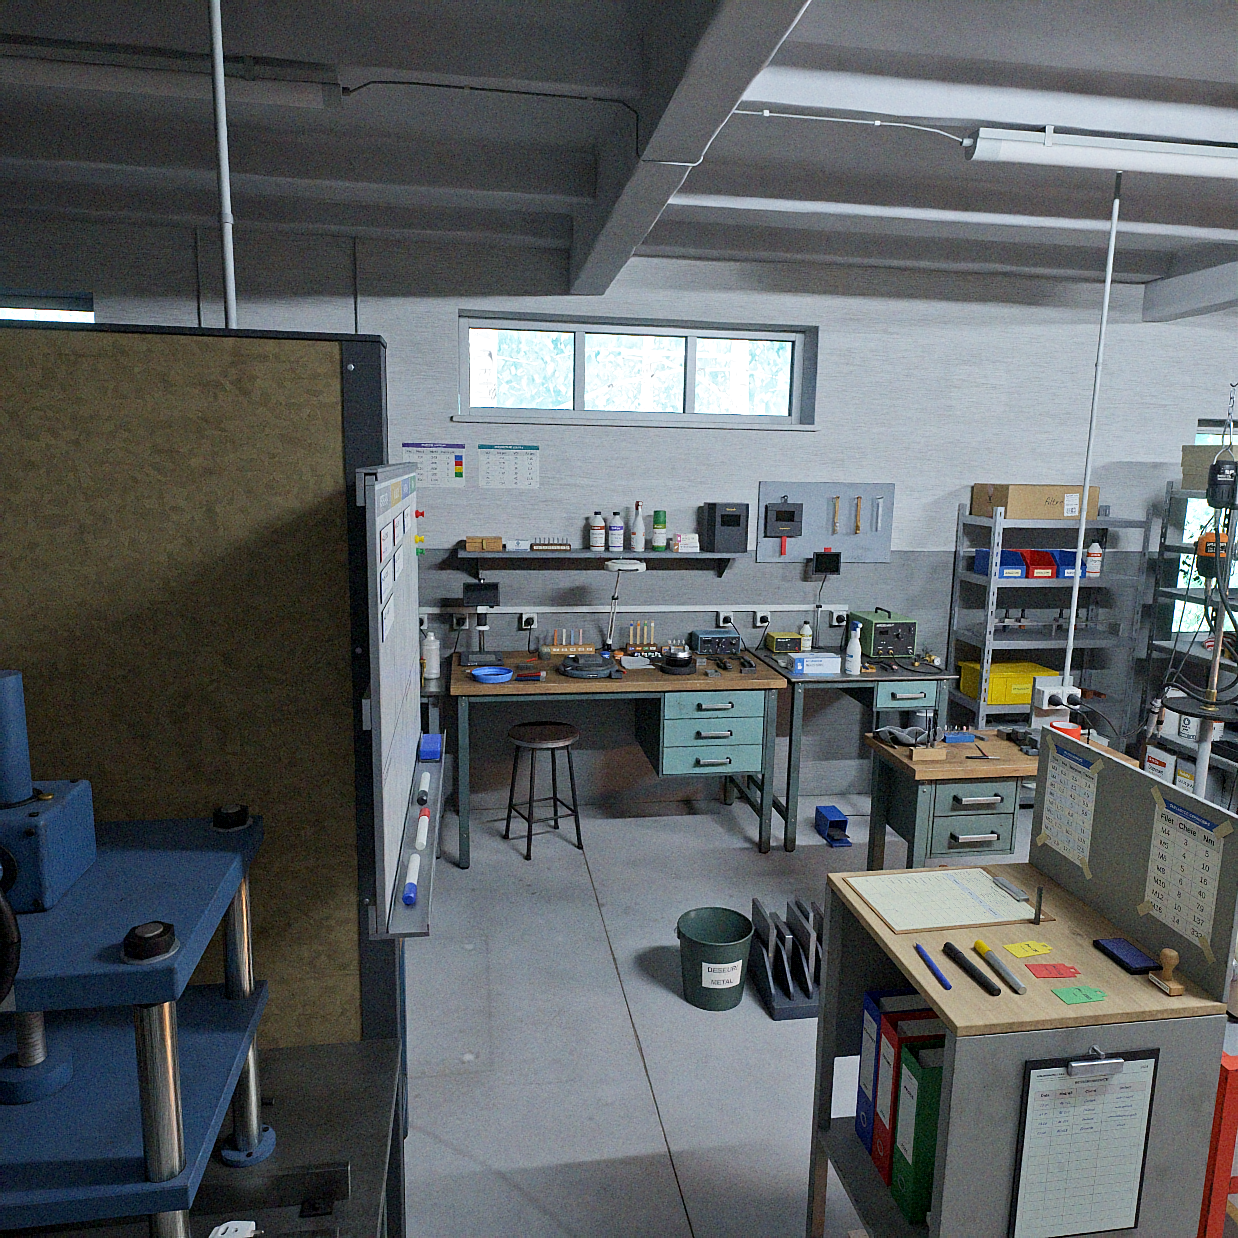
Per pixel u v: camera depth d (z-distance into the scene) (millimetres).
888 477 4897
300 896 1614
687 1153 2483
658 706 4213
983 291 4808
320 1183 1288
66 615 1474
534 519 4630
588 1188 2358
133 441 1447
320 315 4307
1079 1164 1465
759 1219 2274
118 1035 1242
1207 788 4674
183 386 1445
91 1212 979
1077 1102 1444
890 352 4783
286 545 1511
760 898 3931
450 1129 2554
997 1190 1454
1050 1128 1444
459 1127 2562
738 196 3592
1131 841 1661
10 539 1442
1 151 3171
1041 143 2764
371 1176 1341
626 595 4773
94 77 2343
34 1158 1026
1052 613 5192
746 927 3227
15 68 2310
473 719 4753
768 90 2605
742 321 4631
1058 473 5052
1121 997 1476
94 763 1520
